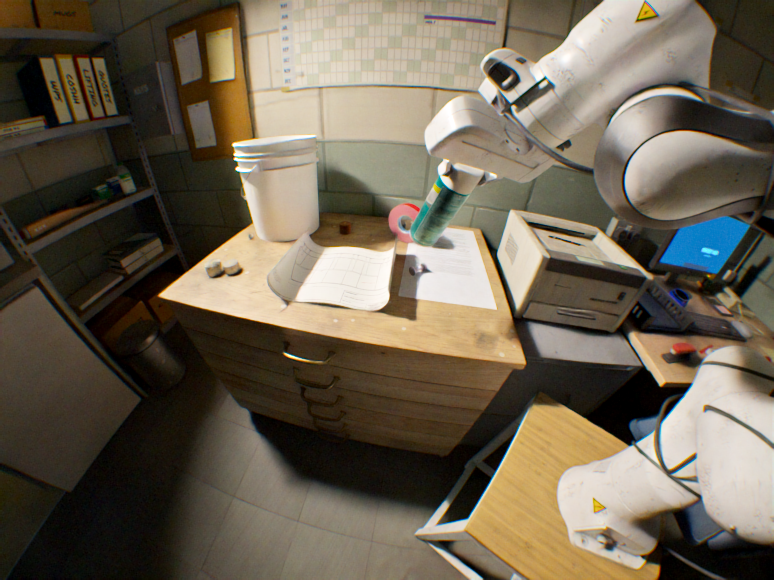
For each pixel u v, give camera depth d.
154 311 1.333
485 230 1.046
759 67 0.339
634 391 1.134
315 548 0.676
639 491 0.211
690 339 0.580
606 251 0.709
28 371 0.504
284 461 0.932
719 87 0.449
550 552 0.275
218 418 1.050
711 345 0.542
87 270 1.053
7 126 0.430
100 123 0.771
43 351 0.563
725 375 0.164
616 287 0.564
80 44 0.608
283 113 0.892
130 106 0.886
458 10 0.585
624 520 0.228
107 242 1.162
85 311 0.872
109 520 0.579
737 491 0.088
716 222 0.602
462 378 0.558
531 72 0.190
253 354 0.681
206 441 0.949
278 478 0.871
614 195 0.147
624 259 0.618
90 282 1.028
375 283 0.686
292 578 0.585
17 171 0.604
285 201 0.792
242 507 0.757
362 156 0.958
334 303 0.600
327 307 0.603
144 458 0.821
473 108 0.234
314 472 0.908
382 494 0.852
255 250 0.825
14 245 0.530
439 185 0.382
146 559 0.521
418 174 0.963
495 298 0.652
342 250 0.816
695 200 0.101
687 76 0.106
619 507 0.234
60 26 0.465
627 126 0.117
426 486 0.878
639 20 0.097
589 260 0.568
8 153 0.543
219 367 0.807
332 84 0.799
